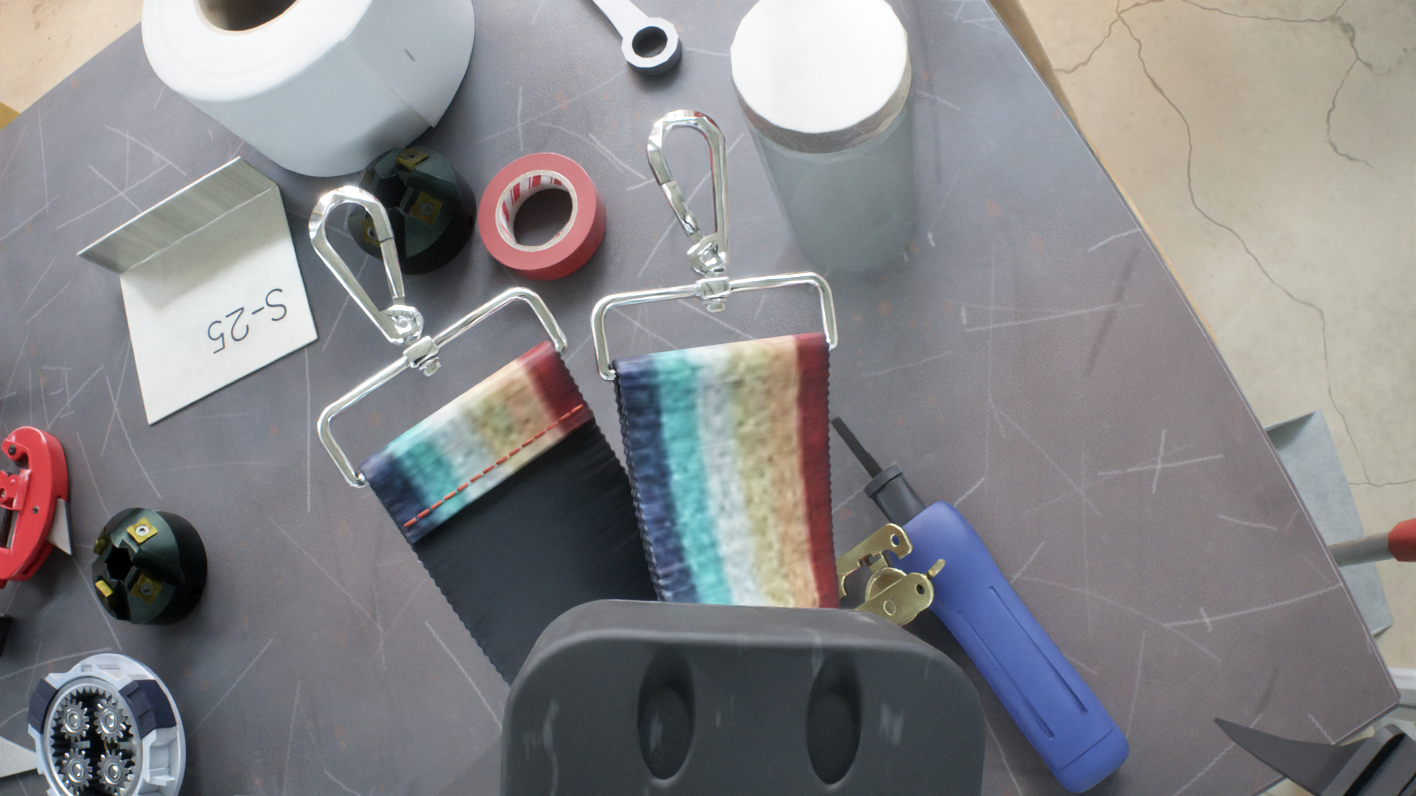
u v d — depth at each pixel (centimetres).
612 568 25.3
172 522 56.5
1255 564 46.5
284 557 56.8
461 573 24.0
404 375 57.3
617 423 54.3
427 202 54.7
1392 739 26.6
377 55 52.5
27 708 58.8
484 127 59.2
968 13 54.6
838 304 53.1
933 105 54.0
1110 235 50.9
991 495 49.8
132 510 56.2
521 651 24.0
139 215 58.4
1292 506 46.6
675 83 57.3
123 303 62.5
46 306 64.0
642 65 56.8
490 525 24.4
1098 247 50.9
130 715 52.9
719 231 24.8
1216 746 45.3
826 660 10.5
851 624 11.8
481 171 58.7
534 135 58.4
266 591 56.7
